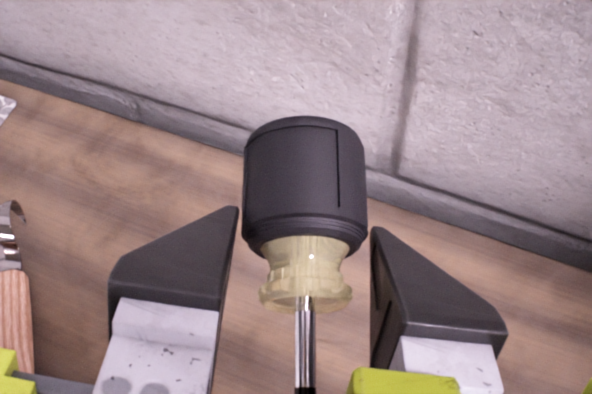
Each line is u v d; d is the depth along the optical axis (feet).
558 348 1.169
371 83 1.188
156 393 0.412
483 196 1.324
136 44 1.383
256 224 0.606
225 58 1.302
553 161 1.146
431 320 0.471
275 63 1.253
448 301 0.504
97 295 1.273
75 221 1.369
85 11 1.355
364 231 0.623
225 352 1.201
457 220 1.441
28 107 1.552
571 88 0.987
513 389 1.133
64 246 1.336
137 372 0.423
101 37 1.413
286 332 1.218
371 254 0.632
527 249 1.418
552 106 1.038
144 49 1.387
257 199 0.614
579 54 0.925
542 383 1.135
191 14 1.230
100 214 1.375
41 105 1.553
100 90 1.622
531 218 1.315
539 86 1.015
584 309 1.208
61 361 1.200
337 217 0.590
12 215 1.384
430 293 0.514
